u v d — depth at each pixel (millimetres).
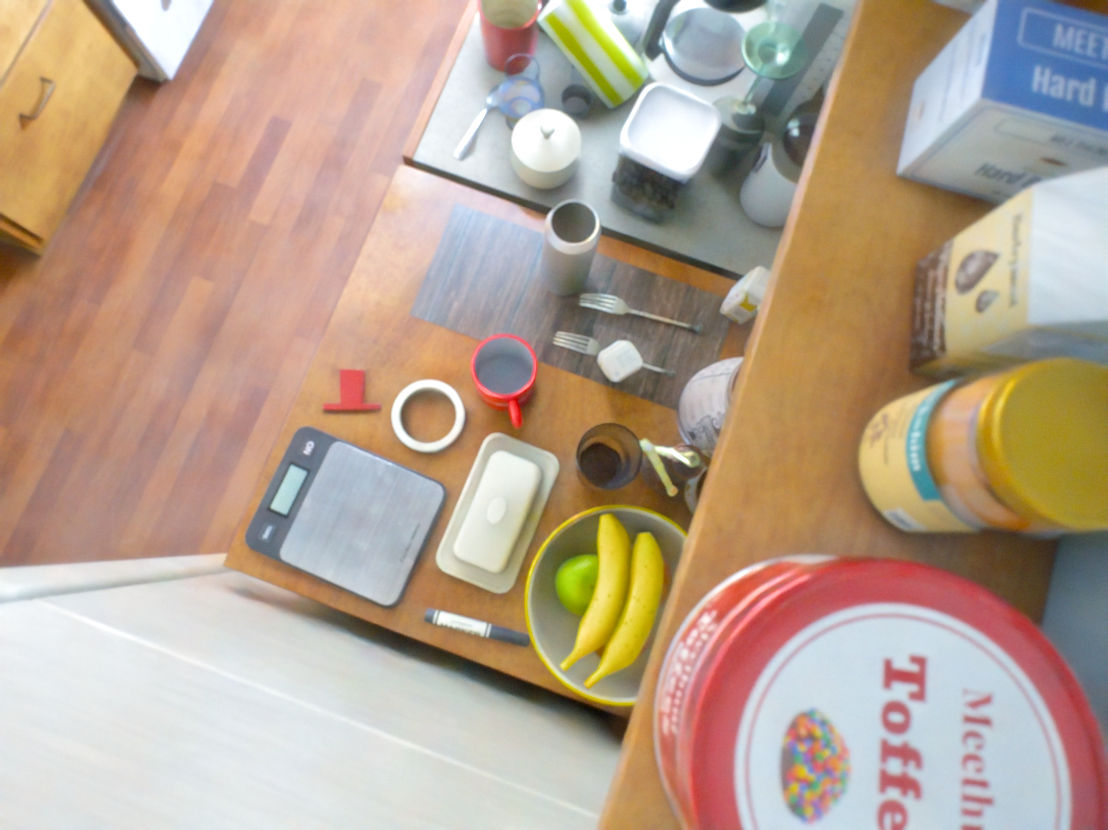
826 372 413
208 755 429
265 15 2054
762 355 414
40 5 1531
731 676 304
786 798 296
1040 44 368
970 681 307
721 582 389
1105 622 353
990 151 396
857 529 397
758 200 947
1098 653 351
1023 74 364
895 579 314
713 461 412
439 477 912
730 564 391
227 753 441
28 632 516
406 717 643
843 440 406
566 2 894
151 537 1767
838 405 410
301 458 895
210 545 1767
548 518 906
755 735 300
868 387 412
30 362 1841
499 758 624
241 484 1798
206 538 1770
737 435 405
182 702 492
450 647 873
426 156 997
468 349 945
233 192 1947
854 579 314
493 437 910
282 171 1963
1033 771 301
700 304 966
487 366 937
